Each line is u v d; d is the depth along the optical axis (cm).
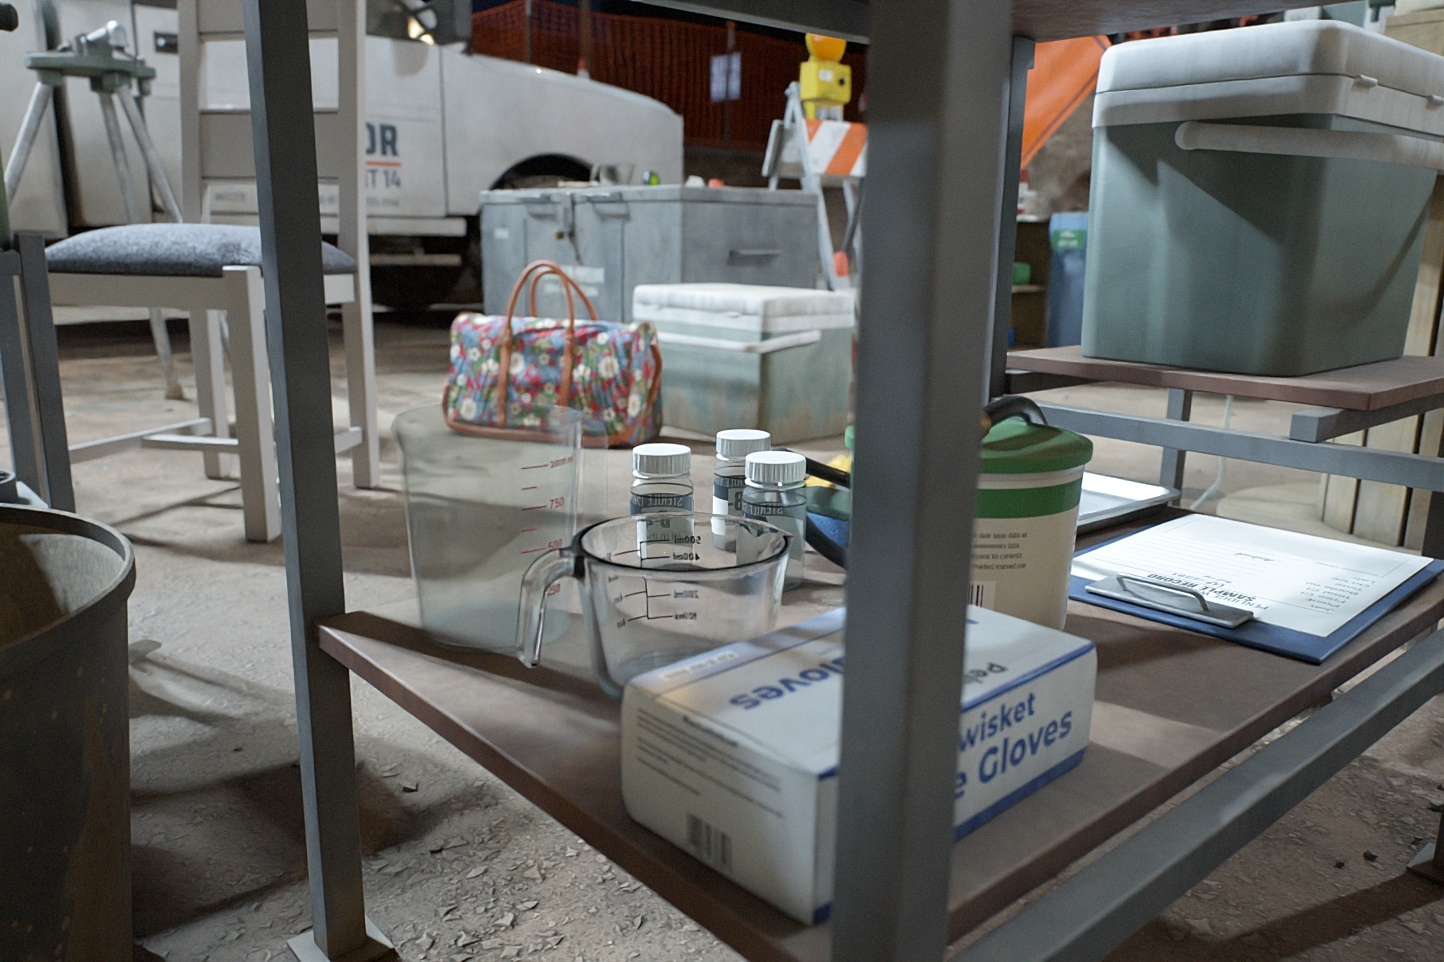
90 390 356.5
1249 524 102.2
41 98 271.7
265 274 71.5
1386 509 183.3
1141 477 251.5
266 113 67.7
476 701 62.6
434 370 420.2
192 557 179.8
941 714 35.6
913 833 35.7
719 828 45.6
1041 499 66.7
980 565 67.0
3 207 120.6
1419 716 127.3
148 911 87.3
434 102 512.2
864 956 37.4
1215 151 110.7
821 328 284.8
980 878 46.2
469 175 530.9
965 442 33.8
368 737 117.5
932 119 30.7
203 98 221.5
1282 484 247.2
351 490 227.1
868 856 36.6
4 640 85.2
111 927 69.9
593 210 367.2
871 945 37.0
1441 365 123.7
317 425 73.1
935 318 31.7
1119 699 64.3
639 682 49.3
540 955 82.9
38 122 272.4
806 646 54.0
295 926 85.8
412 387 374.9
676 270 338.8
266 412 185.6
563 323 280.6
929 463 32.8
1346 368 119.3
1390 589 83.7
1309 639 73.3
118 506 211.5
